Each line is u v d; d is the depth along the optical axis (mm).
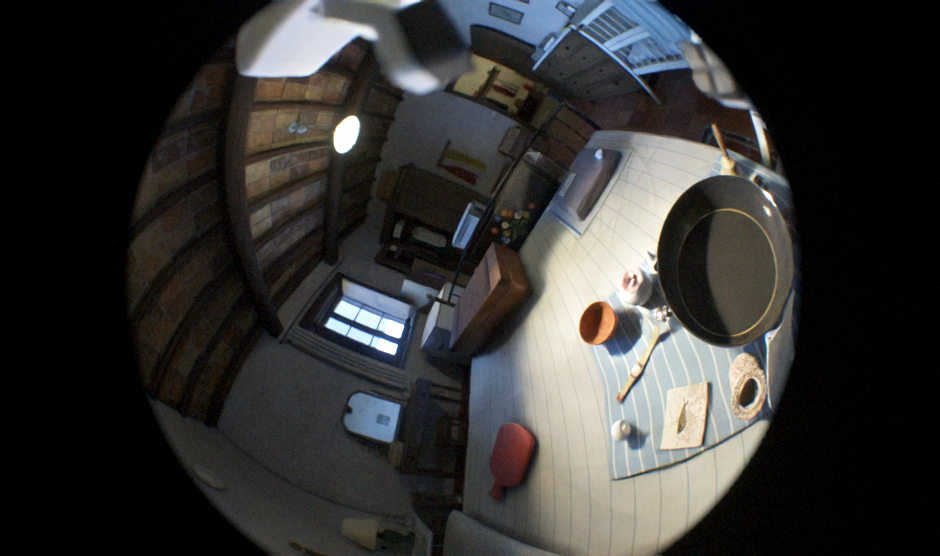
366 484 1026
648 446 163
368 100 1780
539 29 804
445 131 2955
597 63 693
